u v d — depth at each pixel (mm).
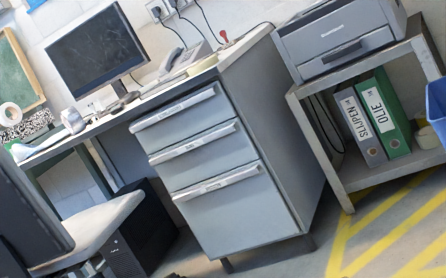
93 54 2414
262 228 1836
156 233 2547
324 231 1952
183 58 2244
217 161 1793
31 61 2742
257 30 2178
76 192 2990
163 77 2237
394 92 2078
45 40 2665
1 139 2375
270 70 2073
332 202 2145
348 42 1933
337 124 2304
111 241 2376
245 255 2107
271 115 1912
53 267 1698
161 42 2451
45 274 1726
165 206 2813
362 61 1739
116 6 2266
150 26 2439
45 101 2812
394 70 2149
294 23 1792
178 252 2507
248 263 2029
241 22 2288
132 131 1826
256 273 1924
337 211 2048
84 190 2964
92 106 2359
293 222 1785
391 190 1978
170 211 2815
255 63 1966
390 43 1720
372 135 1901
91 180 2916
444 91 1575
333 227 1945
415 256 1528
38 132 2914
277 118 1951
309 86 1832
